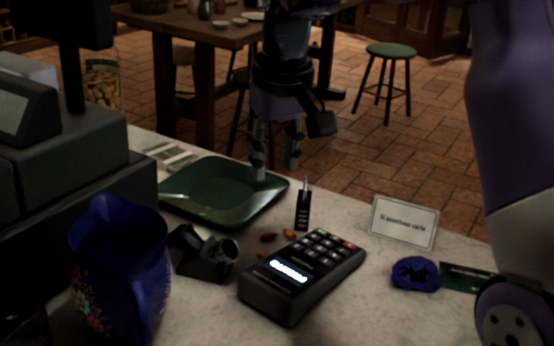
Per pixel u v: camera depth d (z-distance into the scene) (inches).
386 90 162.01
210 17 100.08
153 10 100.67
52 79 40.35
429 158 122.29
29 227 22.05
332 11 19.24
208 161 35.77
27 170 21.89
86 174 24.74
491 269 28.26
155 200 28.75
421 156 122.96
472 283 27.08
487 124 12.17
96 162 25.07
